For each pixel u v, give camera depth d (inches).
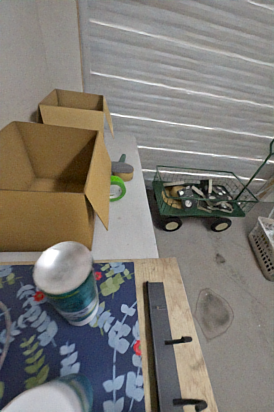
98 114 31.21
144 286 13.77
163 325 11.86
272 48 46.84
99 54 43.81
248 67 49.35
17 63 27.46
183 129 60.62
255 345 40.02
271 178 82.43
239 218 74.53
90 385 8.96
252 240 63.26
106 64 45.62
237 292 49.13
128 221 25.14
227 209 57.39
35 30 32.80
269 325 43.85
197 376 10.27
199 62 47.40
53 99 36.76
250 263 57.55
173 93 52.09
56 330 10.73
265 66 49.70
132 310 12.29
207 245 60.26
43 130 23.12
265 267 54.37
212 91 53.12
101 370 9.74
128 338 11.05
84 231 17.41
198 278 50.38
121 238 22.70
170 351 10.85
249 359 37.82
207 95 53.70
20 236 16.84
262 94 55.36
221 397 32.61
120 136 48.63
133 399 9.11
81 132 23.90
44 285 6.35
